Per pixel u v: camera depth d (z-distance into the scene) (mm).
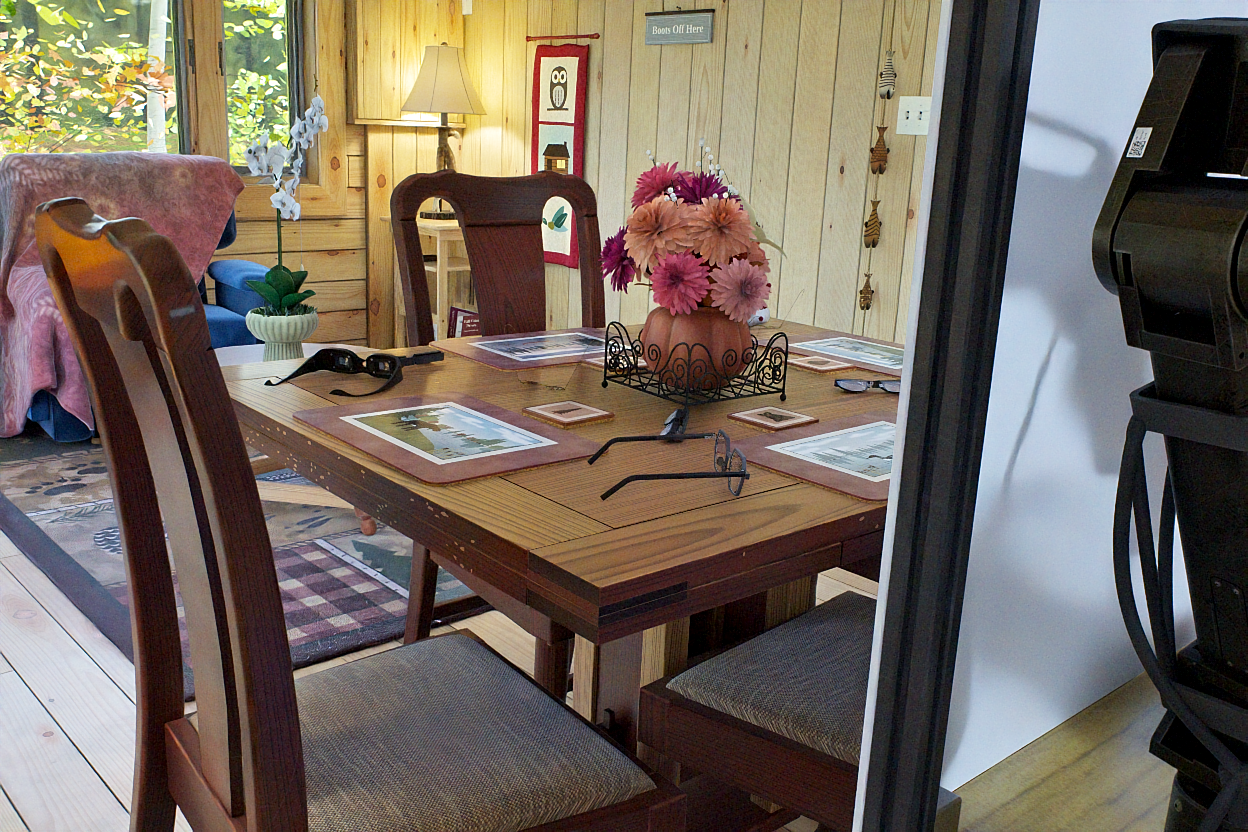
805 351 1863
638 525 1029
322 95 4803
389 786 1123
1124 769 761
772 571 1024
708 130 4166
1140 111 511
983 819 698
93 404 1146
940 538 590
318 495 3085
